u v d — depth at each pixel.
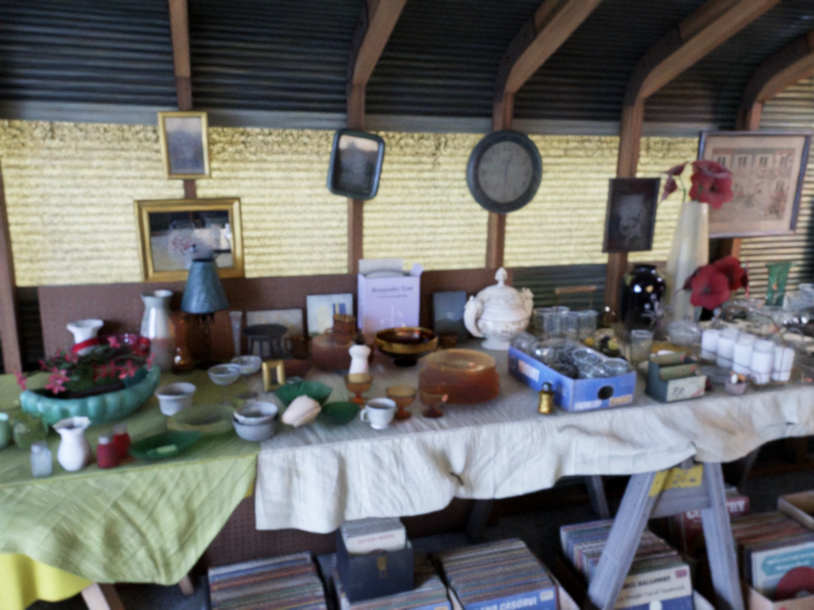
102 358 1.929
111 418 1.922
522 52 2.481
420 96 2.650
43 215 2.350
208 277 2.283
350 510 1.886
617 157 2.976
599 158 2.955
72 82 2.279
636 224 2.970
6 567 1.513
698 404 2.163
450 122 2.714
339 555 2.164
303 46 2.416
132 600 2.544
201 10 2.197
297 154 2.559
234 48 2.364
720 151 3.010
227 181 2.503
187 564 1.712
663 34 2.655
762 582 2.388
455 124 2.718
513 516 3.144
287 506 1.823
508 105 2.673
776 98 3.155
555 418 2.017
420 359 2.519
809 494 2.721
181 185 2.464
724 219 3.110
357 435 1.865
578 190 2.962
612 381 2.068
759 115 3.045
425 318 2.717
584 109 2.883
